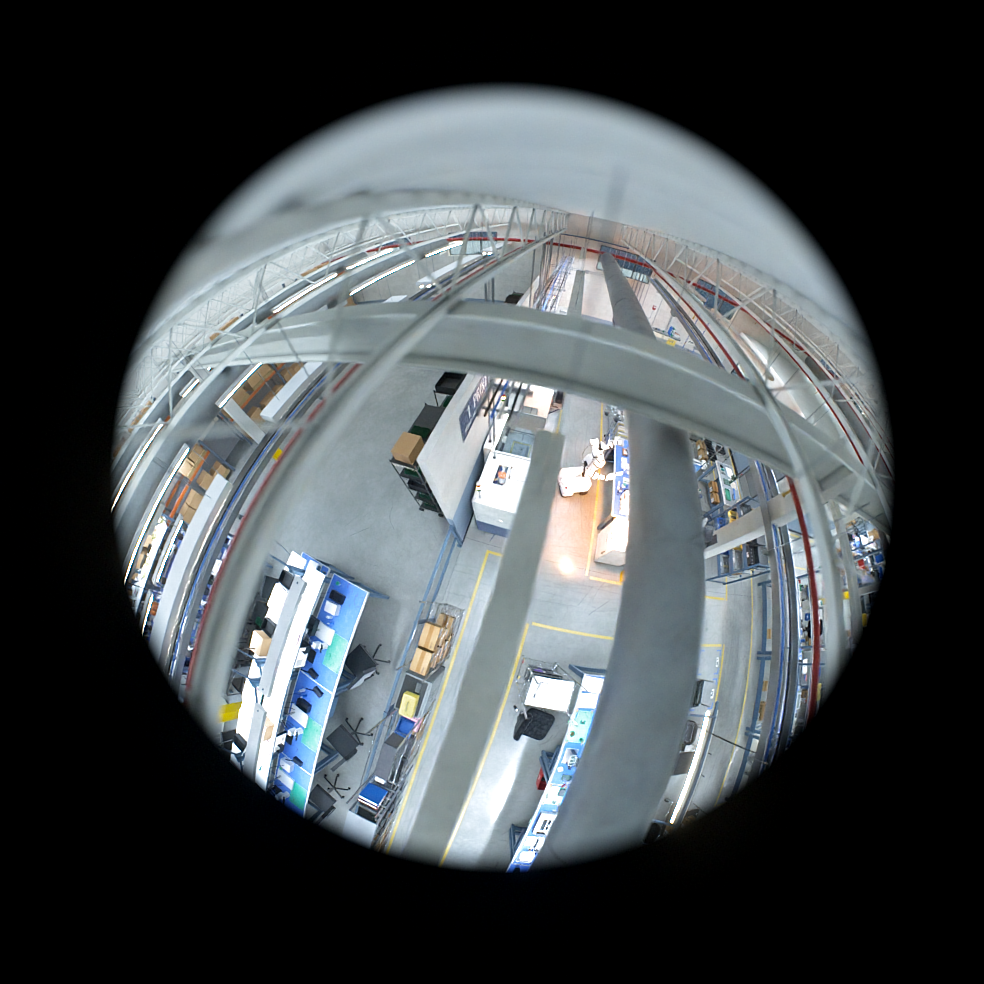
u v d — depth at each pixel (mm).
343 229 1250
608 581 4076
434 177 266
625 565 1027
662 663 605
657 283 4784
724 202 109
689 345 6467
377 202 325
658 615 713
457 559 4295
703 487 5105
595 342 911
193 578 1105
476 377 2831
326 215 244
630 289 2519
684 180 111
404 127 61
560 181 325
